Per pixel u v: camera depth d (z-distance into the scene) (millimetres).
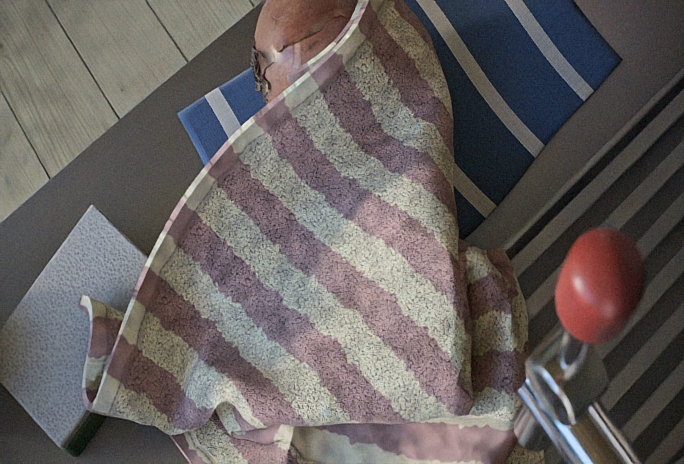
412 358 452
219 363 481
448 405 451
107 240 512
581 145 551
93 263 508
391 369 453
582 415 276
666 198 533
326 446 477
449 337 451
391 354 455
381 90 509
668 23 574
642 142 526
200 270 500
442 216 482
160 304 491
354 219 499
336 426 480
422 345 453
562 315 231
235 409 485
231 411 489
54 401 485
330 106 498
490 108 559
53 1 1679
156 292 489
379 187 504
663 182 518
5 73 1636
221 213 502
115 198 554
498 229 537
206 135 563
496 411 460
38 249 547
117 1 1670
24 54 1647
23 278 542
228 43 583
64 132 1592
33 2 1681
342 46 487
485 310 473
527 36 574
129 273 505
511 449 458
